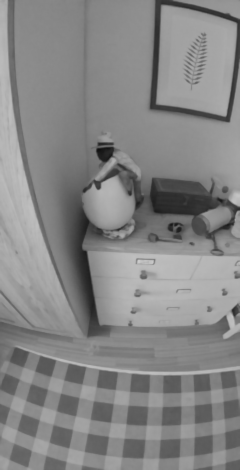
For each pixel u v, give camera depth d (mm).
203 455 415
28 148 305
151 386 804
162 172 883
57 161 469
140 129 745
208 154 790
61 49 319
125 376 859
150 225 676
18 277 577
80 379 830
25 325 960
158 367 905
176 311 901
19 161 294
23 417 583
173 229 627
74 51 406
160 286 732
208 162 818
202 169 848
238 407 608
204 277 682
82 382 816
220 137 721
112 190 462
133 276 691
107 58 530
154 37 442
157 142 781
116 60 536
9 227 418
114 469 397
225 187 682
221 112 631
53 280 550
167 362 928
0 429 483
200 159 813
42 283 585
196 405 678
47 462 390
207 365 881
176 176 890
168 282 710
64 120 469
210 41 416
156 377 849
